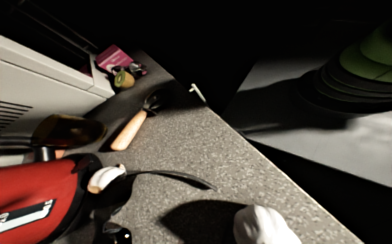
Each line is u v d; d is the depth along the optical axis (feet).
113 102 0.974
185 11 3.788
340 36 3.423
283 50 1.157
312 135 0.775
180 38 4.464
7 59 0.519
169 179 0.508
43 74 0.622
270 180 0.383
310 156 0.732
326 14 3.064
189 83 4.896
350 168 0.649
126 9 3.132
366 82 0.489
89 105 0.915
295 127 0.830
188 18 4.003
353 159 0.660
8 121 0.742
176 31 4.183
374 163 0.625
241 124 0.980
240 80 4.018
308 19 4.127
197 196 0.439
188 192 0.457
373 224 1.848
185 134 0.580
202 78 4.746
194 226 0.402
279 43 4.119
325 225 0.303
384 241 1.751
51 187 0.489
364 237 1.826
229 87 4.055
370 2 3.558
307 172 2.389
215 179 0.443
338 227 0.294
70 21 1.761
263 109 0.969
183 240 0.396
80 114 0.948
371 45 0.443
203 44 5.157
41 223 0.442
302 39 3.849
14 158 1.072
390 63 0.420
